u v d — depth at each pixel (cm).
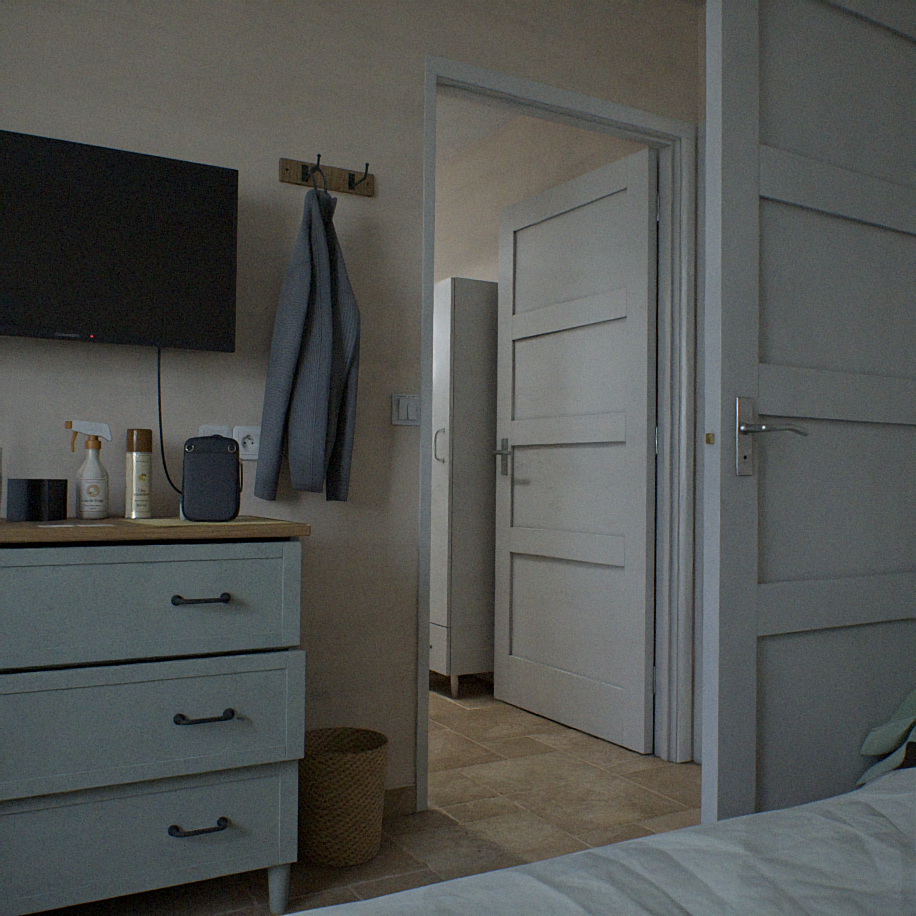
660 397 309.4
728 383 174.9
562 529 348.4
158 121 221.8
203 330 211.7
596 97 286.8
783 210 185.8
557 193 352.9
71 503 211.4
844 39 196.7
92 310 200.0
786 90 186.7
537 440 360.8
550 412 356.2
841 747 193.5
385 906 65.0
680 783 279.6
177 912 193.2
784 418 185.2
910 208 206.0
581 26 284.3
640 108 295.5
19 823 166.8
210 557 184.0
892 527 203.4
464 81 262.7
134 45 219.2
